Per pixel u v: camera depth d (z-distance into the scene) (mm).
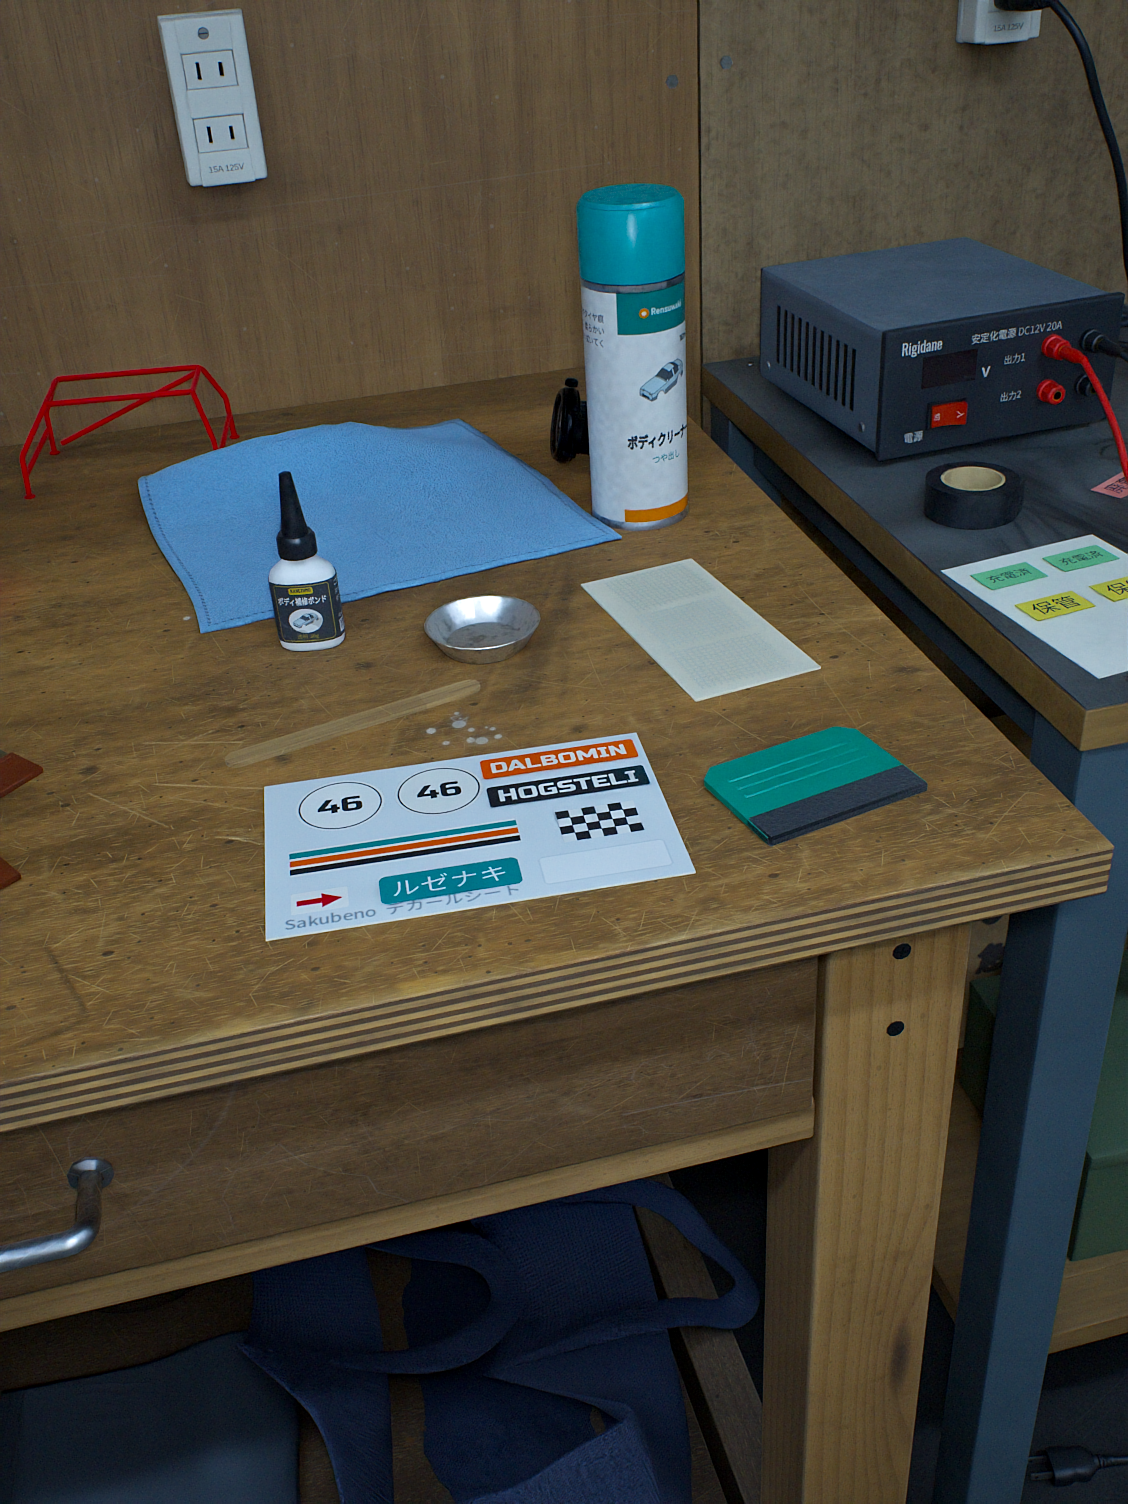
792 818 532
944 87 968
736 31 918
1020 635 666
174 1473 962
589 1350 959
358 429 840
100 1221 501
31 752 612
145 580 750
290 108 878
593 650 658
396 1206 575
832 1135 609
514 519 780
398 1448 984
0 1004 478
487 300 966
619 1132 576
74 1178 516
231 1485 939
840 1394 708
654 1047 557
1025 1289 824
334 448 831
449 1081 540
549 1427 984
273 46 859
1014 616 681
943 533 763
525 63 898
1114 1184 880
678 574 714
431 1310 1072
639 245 688
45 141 855
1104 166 1023
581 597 703
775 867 515
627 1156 593
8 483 878
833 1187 627
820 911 495
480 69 893
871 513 790
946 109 976
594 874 516
